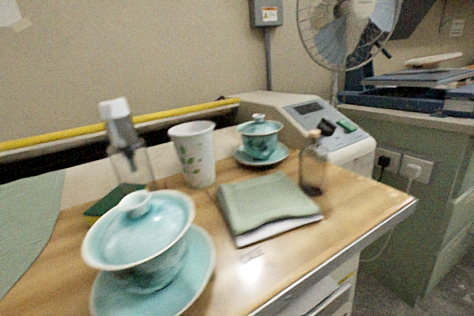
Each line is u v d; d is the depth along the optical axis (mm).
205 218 294
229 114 658
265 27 832
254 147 398
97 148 526
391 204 278
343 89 1186
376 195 298
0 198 347
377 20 622
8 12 522
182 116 587
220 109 625
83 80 630
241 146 478
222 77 831
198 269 209
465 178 662
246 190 322
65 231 301
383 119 816
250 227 248
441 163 694
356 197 299
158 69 716
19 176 483
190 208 199
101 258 164
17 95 572
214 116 631
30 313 197
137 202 190
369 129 881
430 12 1377
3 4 515
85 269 236
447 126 652
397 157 772
